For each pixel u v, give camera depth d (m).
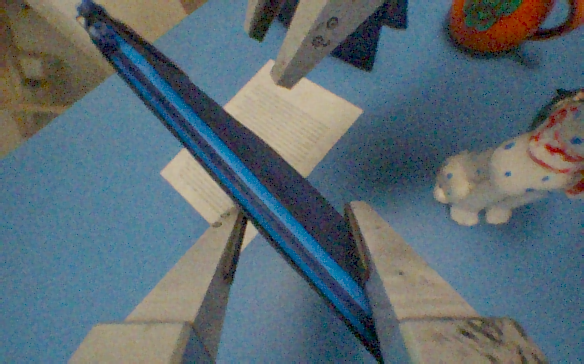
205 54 0.501
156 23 0.720
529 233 0.294
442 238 0.309
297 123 0.405
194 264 0.070
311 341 0.299
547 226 0.293
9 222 0.450
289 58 0.081
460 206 0.293
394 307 0.053
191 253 0.075
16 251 0.425
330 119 0.396
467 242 0.303
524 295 0.275
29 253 0.419
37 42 1.971
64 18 0.592
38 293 0.390
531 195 0.236
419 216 0.323
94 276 0.382
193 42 0.520
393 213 0.330
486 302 0.279
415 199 0.331
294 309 0.314
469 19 0.345
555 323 0.262
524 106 0.345
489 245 0.297
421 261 0.064
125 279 0.370
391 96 0.389
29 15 2.136
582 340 0.254
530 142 0.199
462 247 0.302
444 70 0.387
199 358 0.053
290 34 0.080
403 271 0.062
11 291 0.401
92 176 0.449
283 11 0.441
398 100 0.385
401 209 0.330
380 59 0.417
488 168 0.236
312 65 0.085
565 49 0.362
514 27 0.329
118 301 0.361
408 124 0.368
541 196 0.232
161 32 0.745
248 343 0.311
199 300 0.059
